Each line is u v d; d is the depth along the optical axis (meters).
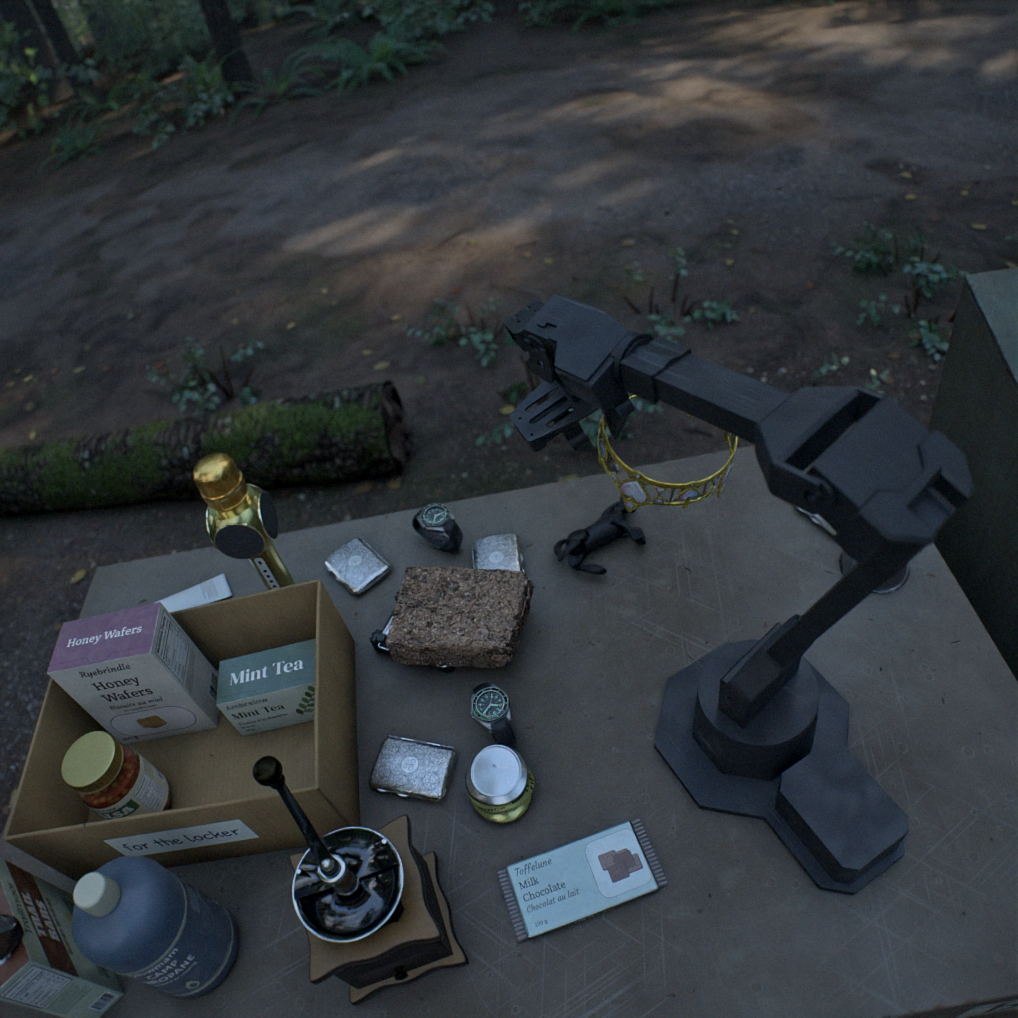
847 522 0.432
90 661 0.781
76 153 7.663
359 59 7.344
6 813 1.894
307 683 0.832
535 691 0.866
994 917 0.597
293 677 0.840
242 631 0.915
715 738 0.717
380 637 0.923
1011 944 0.580
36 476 2.728
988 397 0.911
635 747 0.793
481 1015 0.620
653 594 0.937
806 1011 0.577
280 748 0.858
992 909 0.602
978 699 0.748
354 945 0.579
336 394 2.579
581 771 0.784
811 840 0.652
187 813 0.683
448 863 0.733
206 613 0.883
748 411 0.502
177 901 0.610
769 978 0.601
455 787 0.794
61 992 0.611
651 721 0.812
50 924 0.650
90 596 1.108
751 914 0.644
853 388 0.490
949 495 0.438
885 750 0.732
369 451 2.528
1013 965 0.569
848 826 0.636
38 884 0.693
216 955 0.652
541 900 0.681
